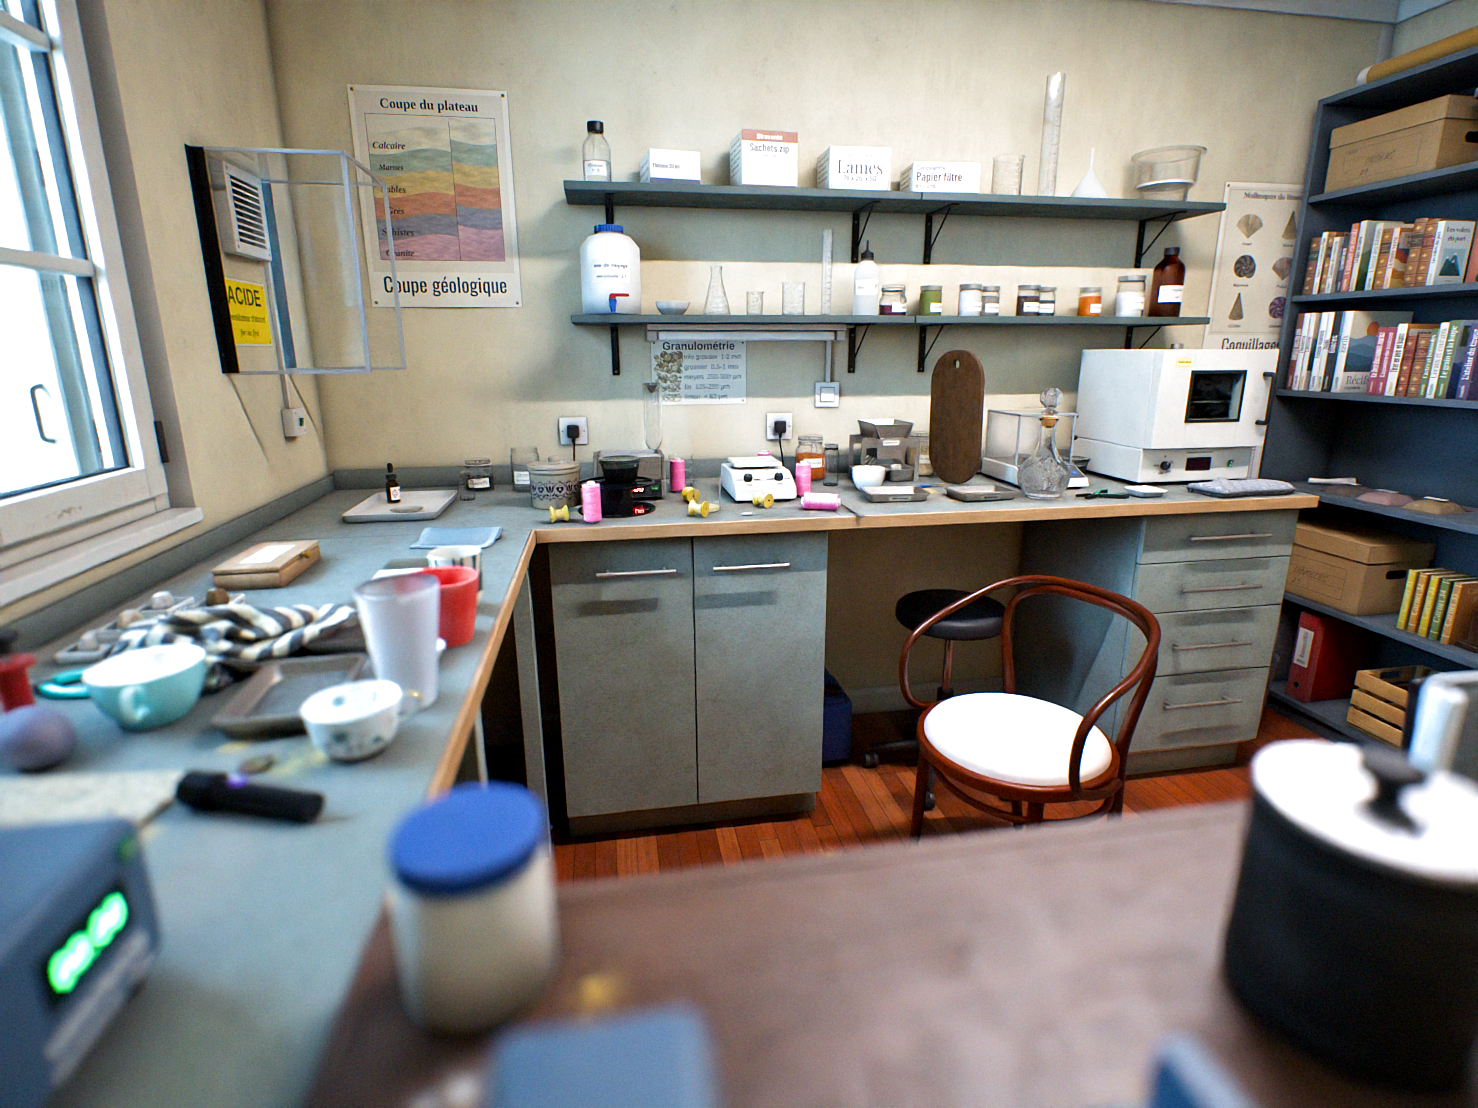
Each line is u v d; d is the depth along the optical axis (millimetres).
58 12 1196
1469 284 2026
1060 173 2384
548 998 404
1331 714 2533
